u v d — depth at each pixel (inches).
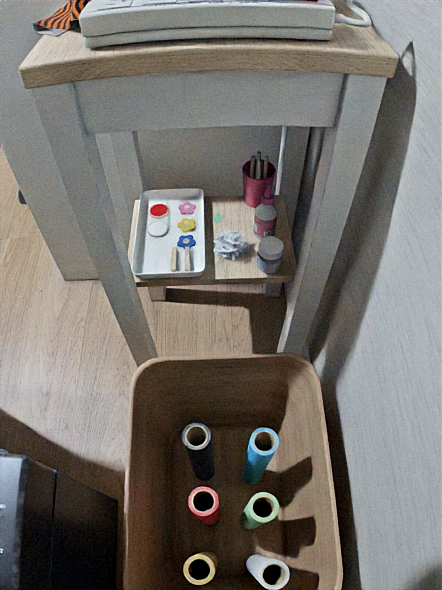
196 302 42.32
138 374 25.34
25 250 46.76
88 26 11.80
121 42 12.45
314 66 12.98
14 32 21.49
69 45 13.08
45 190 33.22
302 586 21.50
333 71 13.13
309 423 25.58
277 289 41.50
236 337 40.01
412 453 15.15
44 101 13.78
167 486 30.31
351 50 12.47
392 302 17.49
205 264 27.09
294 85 14.26
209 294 42.86
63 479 20.18
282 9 11.64
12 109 26.33
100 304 42.30
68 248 39.71
